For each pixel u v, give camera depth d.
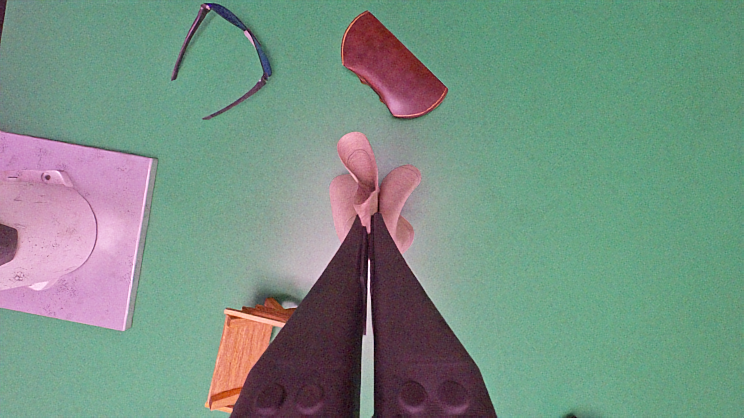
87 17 0.442
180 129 0.441
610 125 0.426
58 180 0.422
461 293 0.436
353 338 0.059
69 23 0.442
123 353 0.450
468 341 0.437
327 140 0.436
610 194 0.428
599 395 0.434
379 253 0.087
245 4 0.436
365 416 0.443
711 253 0.426
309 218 0.439
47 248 0.379
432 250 0.436
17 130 0.447
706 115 0.423
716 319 0.428
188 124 0.441
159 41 0.440
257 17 0.436
